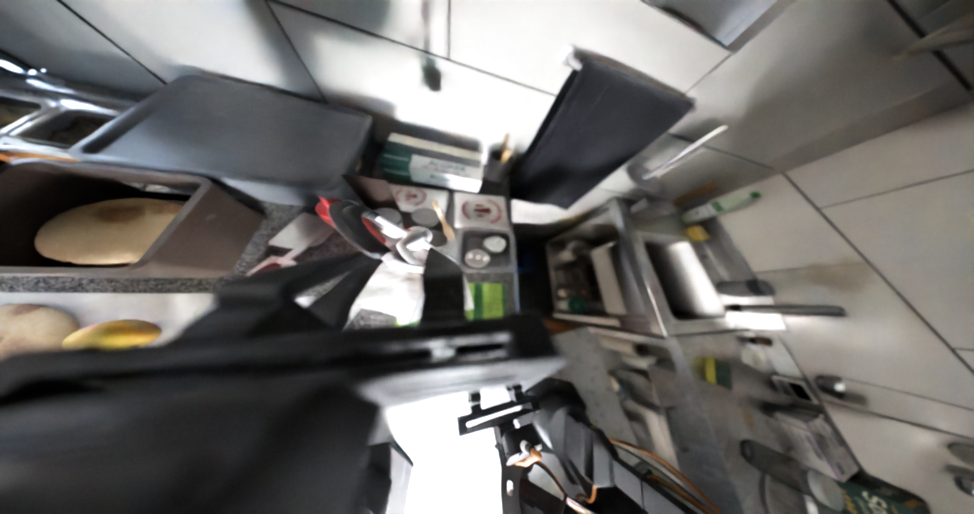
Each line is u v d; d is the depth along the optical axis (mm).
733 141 599
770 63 402
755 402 609
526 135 574
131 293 296
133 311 288
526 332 67
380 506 319
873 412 544
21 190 252
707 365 607
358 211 151
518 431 239
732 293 764
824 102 482
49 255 253
